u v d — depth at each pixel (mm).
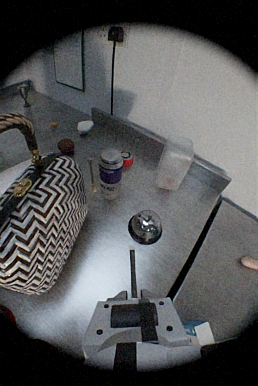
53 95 802
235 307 305
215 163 490
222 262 371
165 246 351
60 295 262
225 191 524
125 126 562
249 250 401
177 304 301
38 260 175
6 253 139
